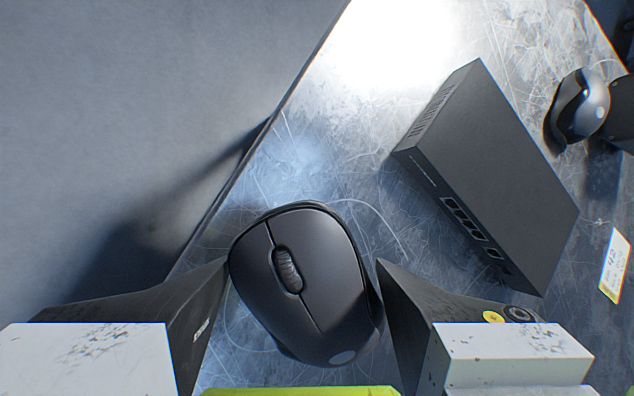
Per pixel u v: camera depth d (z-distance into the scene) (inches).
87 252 31.80
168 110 35.58
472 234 9.72
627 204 15.54
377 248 8.49
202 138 37.16
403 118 9.04
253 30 40.38
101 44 32.85
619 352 14.70
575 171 13.35
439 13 9.85
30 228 29.85
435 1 9.78
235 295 6.73
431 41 9.65
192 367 3.55
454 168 8.40
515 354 2.68
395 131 8.89
